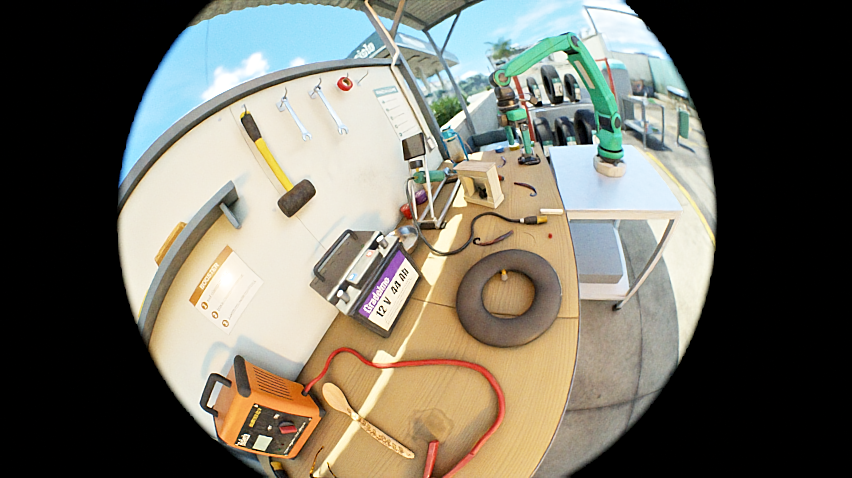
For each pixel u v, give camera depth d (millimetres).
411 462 97
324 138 497
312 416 177
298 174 431
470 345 279
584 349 515
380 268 367
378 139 699
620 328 421
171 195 118
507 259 366
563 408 93
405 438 149
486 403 172
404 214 752
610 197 363
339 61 482
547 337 214
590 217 409
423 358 295
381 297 360
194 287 157
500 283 358
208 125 184
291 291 386
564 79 1163
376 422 189
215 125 203
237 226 218
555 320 229
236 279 263
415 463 94
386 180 729
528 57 282
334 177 532
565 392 115
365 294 328
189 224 123
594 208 384
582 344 547
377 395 247
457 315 347
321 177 494
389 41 713
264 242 343
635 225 732
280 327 333
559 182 558
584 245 751
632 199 291
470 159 990
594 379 328
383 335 355
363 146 633
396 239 406
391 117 766
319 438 143
